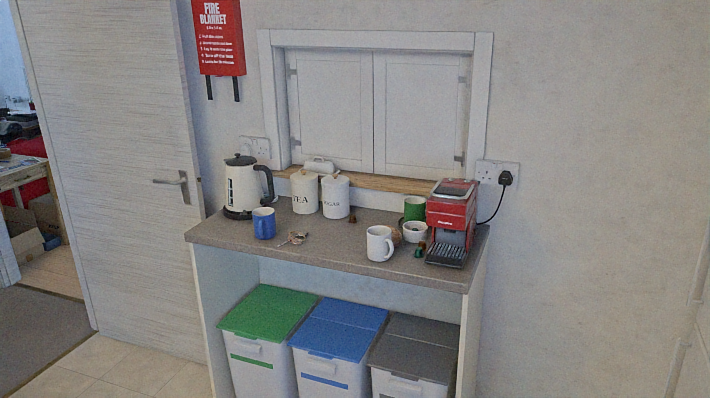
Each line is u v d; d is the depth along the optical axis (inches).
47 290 127.84
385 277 64.77
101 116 87.55
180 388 95.82
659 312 71.58
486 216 75.83
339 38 73.71
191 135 82.70
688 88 60.81
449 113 75.27
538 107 67.72
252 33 79.08
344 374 75.91
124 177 90.76
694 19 58.22
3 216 131.02
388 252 66.16
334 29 74.08
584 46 63.21
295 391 87.17
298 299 88.64
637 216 68.08
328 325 81.70
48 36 85.45
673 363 70.07
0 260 127.30
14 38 302.04
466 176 74.17
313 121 83.95
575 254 72.98
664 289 70.20
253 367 82.88
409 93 76.39
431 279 62.42
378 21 71.35
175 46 76.98
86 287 108.24
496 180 72.19
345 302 87.58
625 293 72.37
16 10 87.61
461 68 72.23
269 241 72.04
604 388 78.84
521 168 71.41
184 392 94.85
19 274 132.80
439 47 69.06
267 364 81.30
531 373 82.62
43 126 95.44
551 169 69.97
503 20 65.50
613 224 69.58
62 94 89.04
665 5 58.74
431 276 62.71
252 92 82.85
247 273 91.63
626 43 61.48
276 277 95.20
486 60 67.46
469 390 77.88
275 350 79.56
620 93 63.62
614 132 65.45
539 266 75.61
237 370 84.67
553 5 62.85
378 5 70.57
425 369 71.99
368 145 81.76
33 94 94.00
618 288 72.48
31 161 139.74
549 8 63.12
